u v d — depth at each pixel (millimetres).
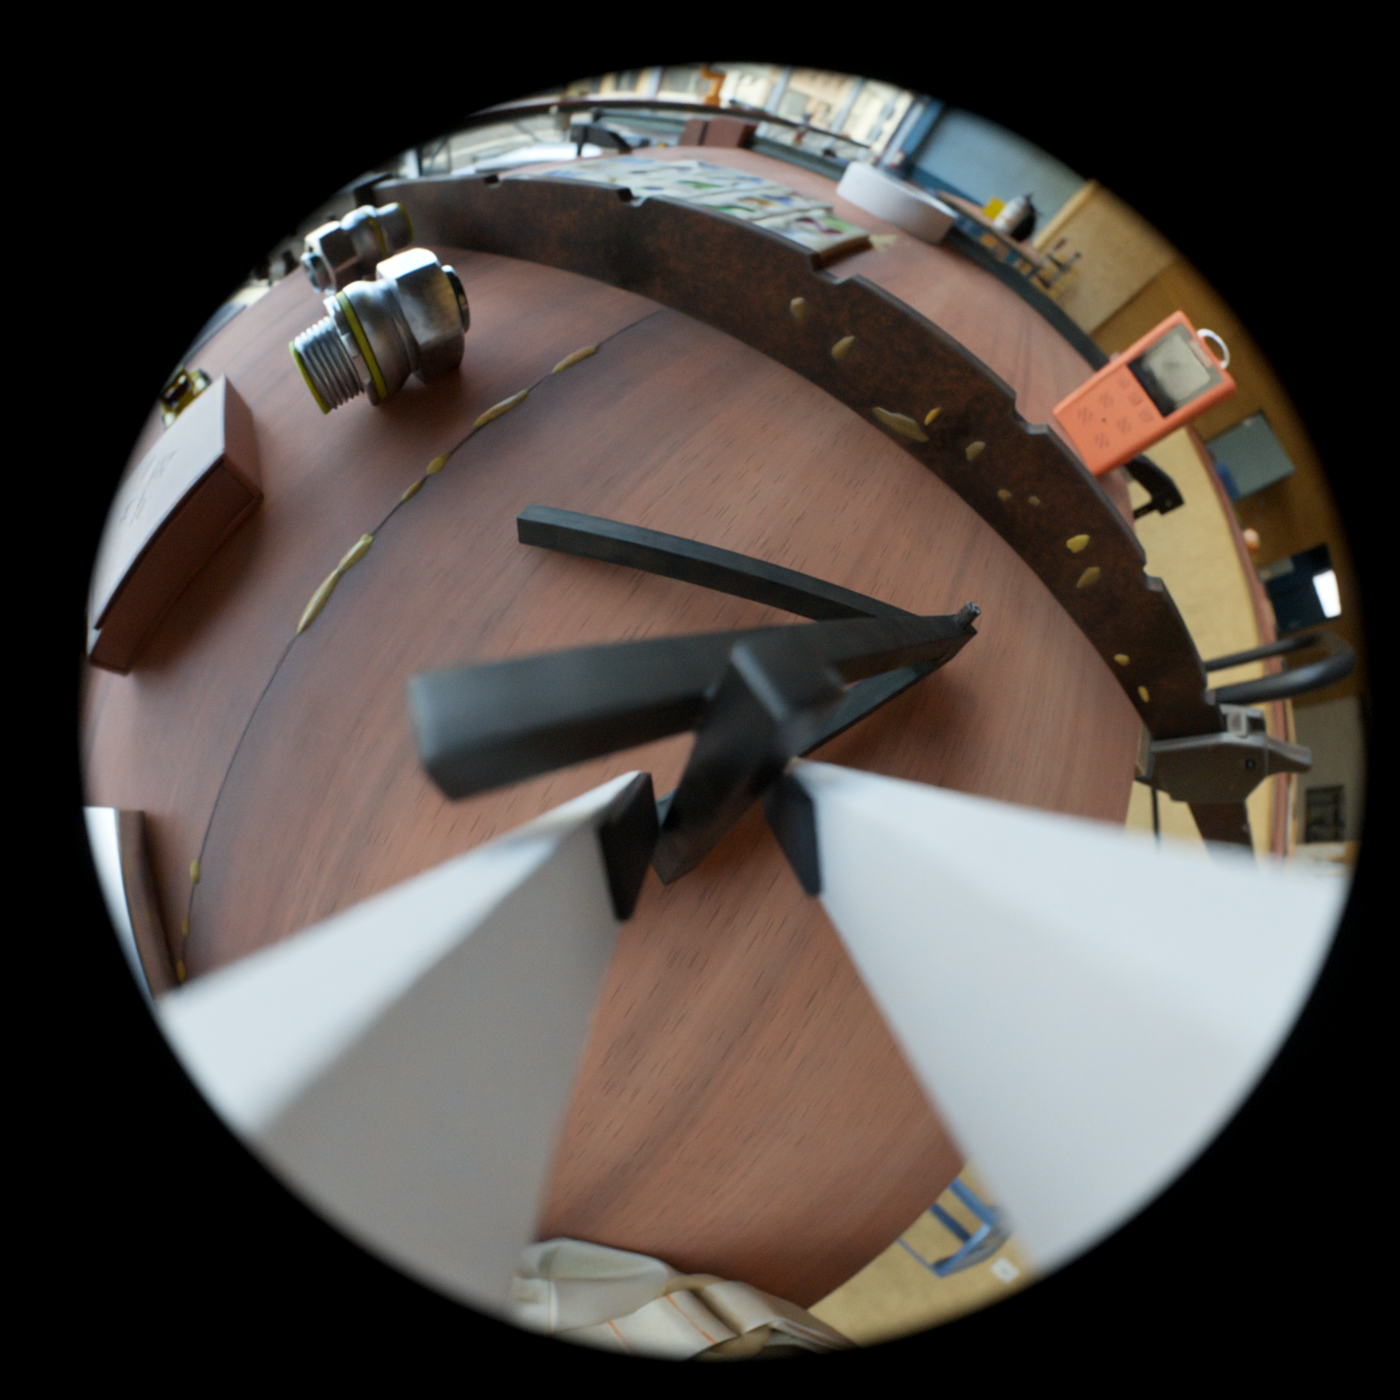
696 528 112
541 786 91
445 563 92
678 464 114
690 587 108
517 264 113
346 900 72
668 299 122
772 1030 95
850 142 1467
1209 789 150
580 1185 70
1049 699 143
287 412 78
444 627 90
